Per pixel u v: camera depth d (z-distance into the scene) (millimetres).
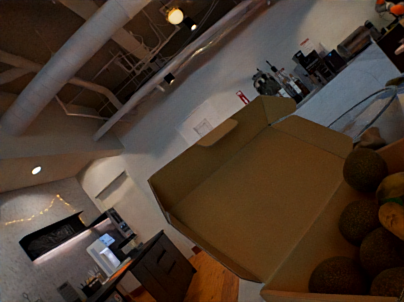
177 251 4392
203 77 5389
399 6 3818
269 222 435
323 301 248
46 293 2656
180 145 5508
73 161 4109
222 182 510
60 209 3830
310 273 390
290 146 557
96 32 2637
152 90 4839
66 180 4443
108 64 4512
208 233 435
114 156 5729
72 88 4507
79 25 3363
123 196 5833
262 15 5164
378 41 4340
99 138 4933
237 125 512
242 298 627
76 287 3060
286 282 373
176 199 484
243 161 542
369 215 377
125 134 5673
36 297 2522
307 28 5042
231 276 3234
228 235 428
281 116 595
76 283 3106
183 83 5453
